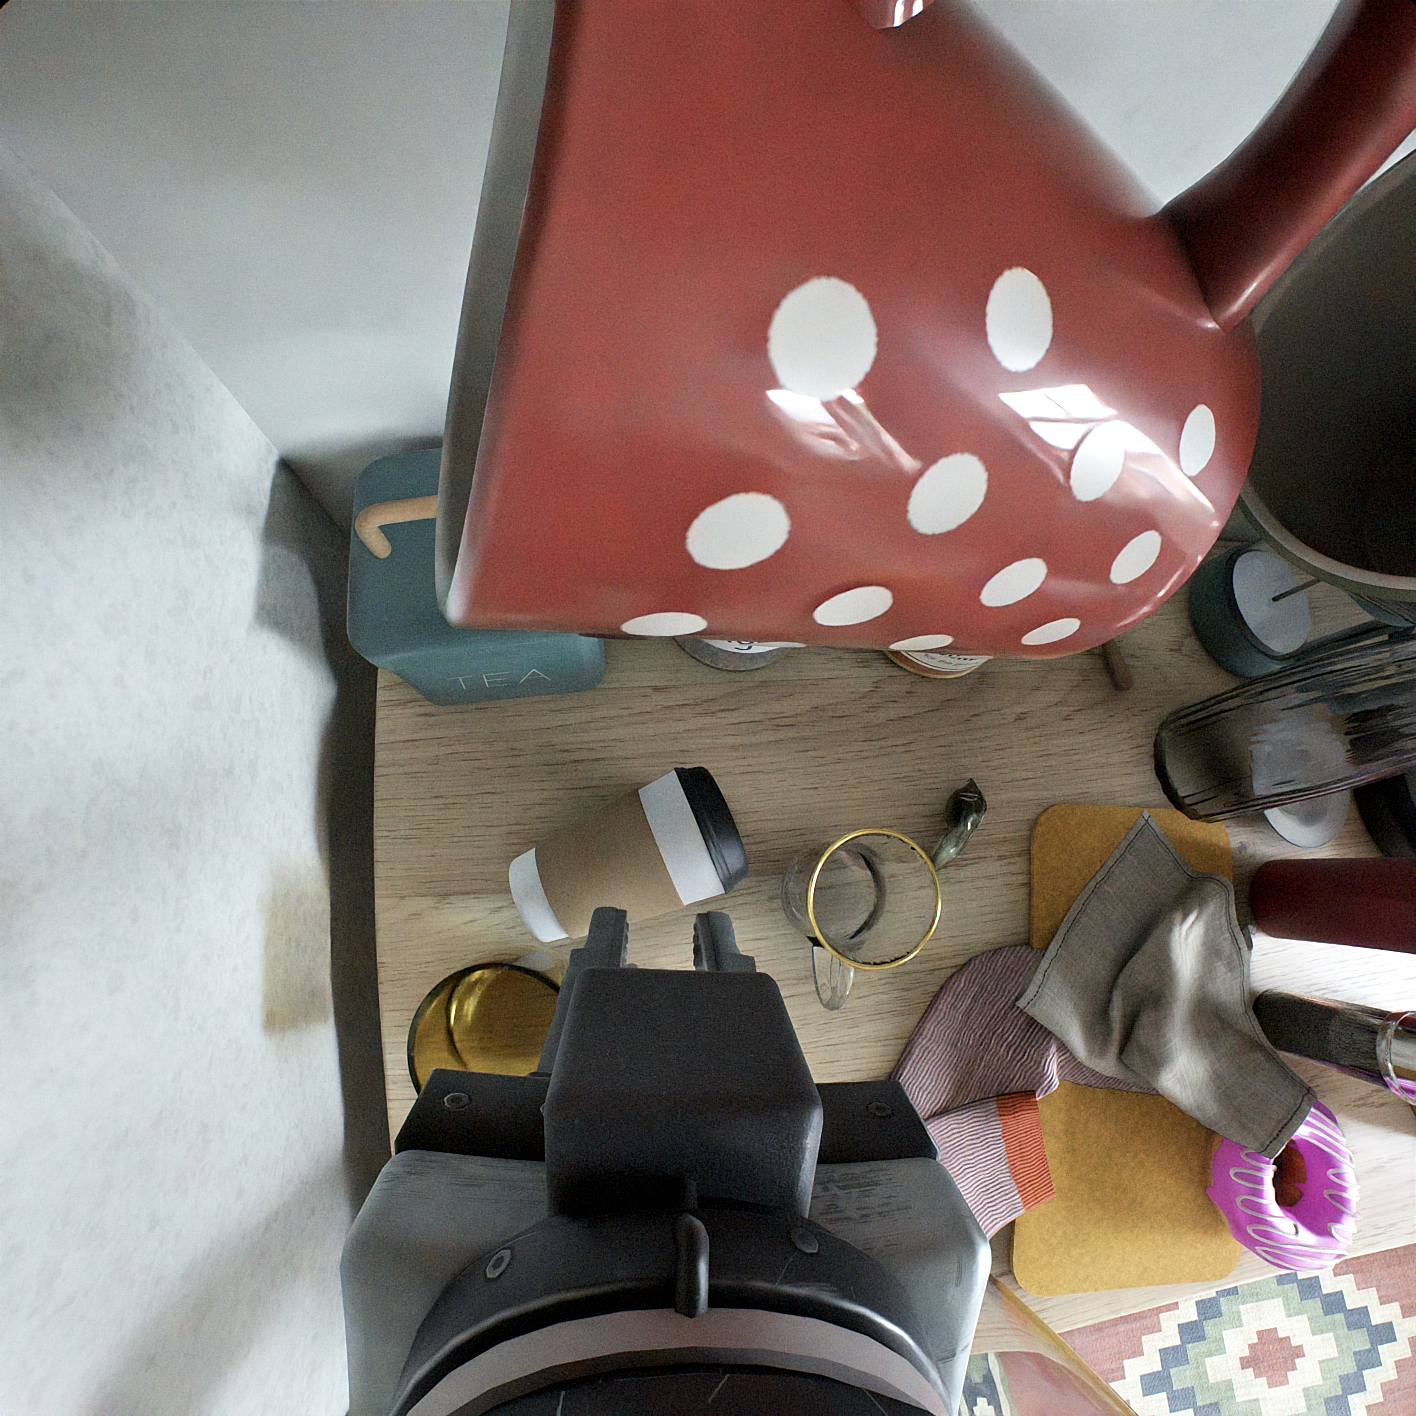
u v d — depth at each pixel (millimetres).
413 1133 80
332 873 335
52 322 154
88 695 167
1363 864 309
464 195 175
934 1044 331
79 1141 150
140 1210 167
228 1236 202
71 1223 146
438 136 155
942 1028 333
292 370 235
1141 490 62
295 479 304
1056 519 60
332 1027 310
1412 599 82
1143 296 52
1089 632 84
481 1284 54
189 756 217
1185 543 72
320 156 155
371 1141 332
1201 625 406
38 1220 139
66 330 158
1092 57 145
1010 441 52
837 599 62
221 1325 193
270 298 199
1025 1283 305
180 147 148
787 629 70
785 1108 66
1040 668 393
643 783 352
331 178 162
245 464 255
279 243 179
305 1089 272
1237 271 56
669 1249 54
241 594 256
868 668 380
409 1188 69
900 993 341
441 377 256
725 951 176
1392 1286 1122
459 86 143
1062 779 378
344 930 342
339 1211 282
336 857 342
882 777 366
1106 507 62
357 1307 59
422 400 268
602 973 94
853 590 61
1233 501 71
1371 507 147
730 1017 84
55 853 152
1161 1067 310
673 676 367
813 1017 333
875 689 378
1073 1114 329
